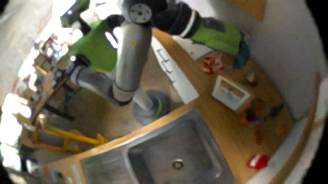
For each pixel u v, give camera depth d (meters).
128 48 0.194
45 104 1.341
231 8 0.540
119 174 0.534
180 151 0.667
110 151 0.615
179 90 1.338
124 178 0.516
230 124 0.505
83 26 0.471
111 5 5.546
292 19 0.130
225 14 0.639
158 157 0.685
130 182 0.497
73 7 0.341
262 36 0.428
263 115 0.444
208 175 0.477
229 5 0.537
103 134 1.681
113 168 0.559
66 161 0.646
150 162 0.680
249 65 0.608
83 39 0.496
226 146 0.460
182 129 0.719
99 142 1.544
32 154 2.053
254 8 0.346
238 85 0.356
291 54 0.247
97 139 1.628
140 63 0.237
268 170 0.231
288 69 0.308
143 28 0.159
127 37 0.174
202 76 0.682
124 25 0.163
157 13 0.135
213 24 0.155
